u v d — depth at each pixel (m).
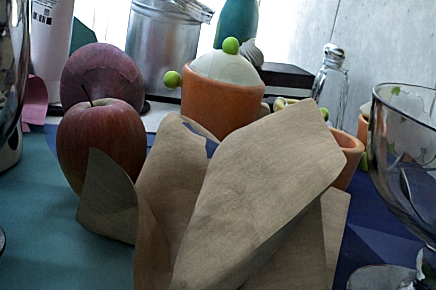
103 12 2.398
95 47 0.454
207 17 0.605
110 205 0.305
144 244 0.282
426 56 0.551
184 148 0.319
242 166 0.276
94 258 0.312
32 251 0.304
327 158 0.246
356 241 0.405
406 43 0.579
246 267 0.259
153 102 0.610
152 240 0.292
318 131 0.268
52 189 0.374
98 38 2.430
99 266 0.306
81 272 0.297
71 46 0.650
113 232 0.319
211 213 0.274
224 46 0.464
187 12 0.583
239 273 0.260
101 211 0.311
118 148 0.343
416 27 0.566
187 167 0.319
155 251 0.297
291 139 0.270
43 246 0.311
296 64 0.785
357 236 0.413
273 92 0.701
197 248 0.270
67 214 0.349
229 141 0.293
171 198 0.325
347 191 0.492
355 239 0.408
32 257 0.299
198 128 0.363
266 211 0.256
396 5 0.596
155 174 0.321
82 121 0.341
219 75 0.447
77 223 0.342
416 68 0.564
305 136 0.268
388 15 0.607
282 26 0.827
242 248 0.258
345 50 0.609
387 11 0.609
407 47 0.577
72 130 0.342
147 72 0.602
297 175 0.251
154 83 0.605
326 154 0.249
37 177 0.385
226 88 0.443
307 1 0.765
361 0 0.653
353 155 0.461
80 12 2.319
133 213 0.306
